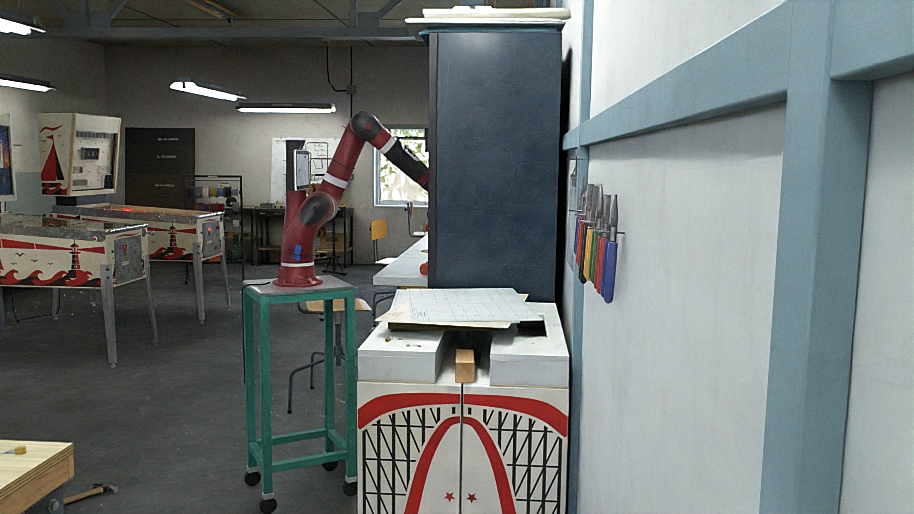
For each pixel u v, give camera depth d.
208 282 8.600
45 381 4.743
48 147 6.306
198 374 4.941
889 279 0.281
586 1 1.464
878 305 0.289
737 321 0.472
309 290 2.975
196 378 4.851
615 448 1.019
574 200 1.734
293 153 2.924
